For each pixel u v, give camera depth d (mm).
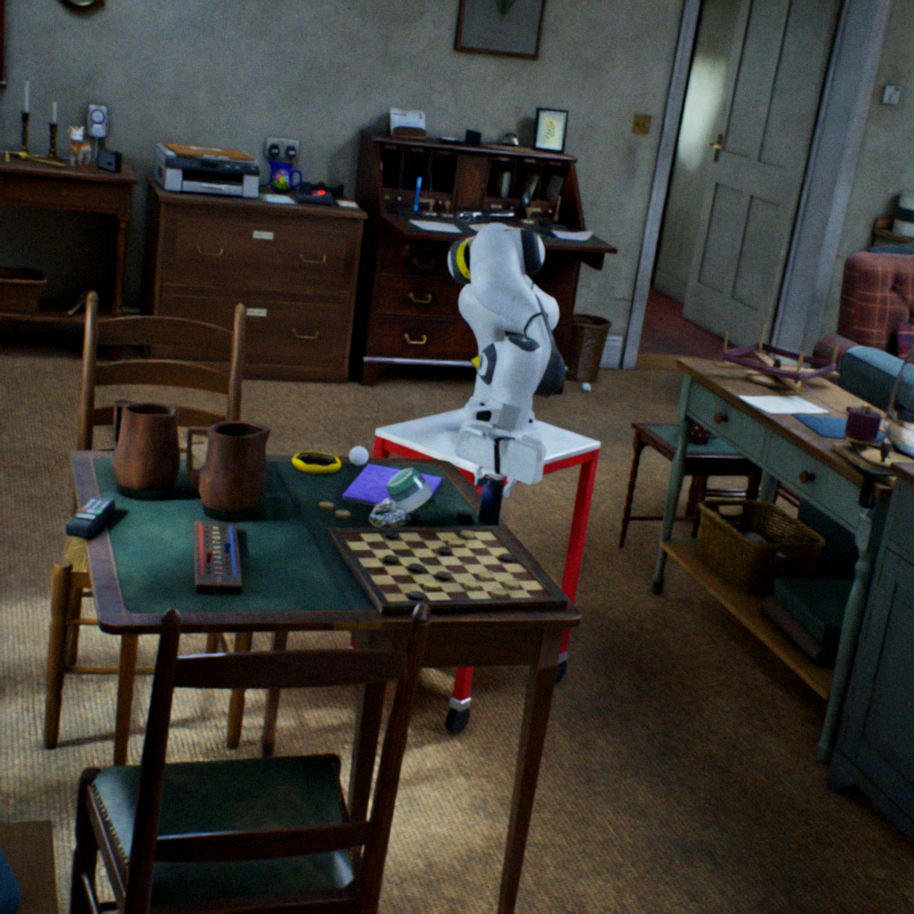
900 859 3481
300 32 6577
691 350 8165
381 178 6493
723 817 3538
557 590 2770
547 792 3532
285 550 2825
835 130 7625
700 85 9294
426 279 6564
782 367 4448
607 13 6964
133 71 6425
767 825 3533
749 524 5079
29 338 6635
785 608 4154
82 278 6638
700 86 9293
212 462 2898
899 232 7593
